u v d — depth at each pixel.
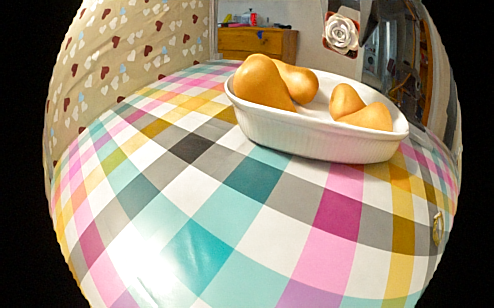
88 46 0.245
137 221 0.160
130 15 0.362
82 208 0.143
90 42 0.247
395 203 0.175
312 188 0.209
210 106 0.381
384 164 0.239
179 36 0.606
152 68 0.548
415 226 0.133
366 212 0.174
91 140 0.285
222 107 0.376
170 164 0.238
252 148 0.269
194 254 0.144
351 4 0.219
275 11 1.628
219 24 1.592
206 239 0.158
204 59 0.779
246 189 0.209
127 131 0.309
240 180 0.220
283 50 1.387
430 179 0.192
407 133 0.183
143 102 0.427
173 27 0.561
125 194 0.186
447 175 0.178
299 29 1.600
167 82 0.554
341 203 0.189
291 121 0.204
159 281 0.115
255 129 0.246
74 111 0.270
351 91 0.264
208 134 0.297
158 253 0.137
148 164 0.235
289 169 0.235
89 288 0.053
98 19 0.232
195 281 0.123
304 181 0.219
